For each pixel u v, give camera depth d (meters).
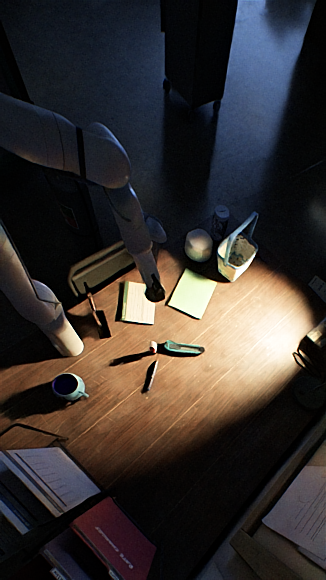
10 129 0.437
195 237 1.219
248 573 0.688
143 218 0.643
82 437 0.962
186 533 0.939
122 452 0.972
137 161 2.379
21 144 0.451
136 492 0.945
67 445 0.946
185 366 1.112
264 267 1.333
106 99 2.487
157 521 0.932
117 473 0.950
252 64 2.988
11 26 2.480
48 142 0.461
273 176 2.644
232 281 1.259
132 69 2.639
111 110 2.466
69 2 2.690
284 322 1.267
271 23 3.214
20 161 1.908
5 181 2.083
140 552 0.740
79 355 1.042
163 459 0.992
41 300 0.704
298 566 0.542
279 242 2.447
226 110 2.748
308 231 2.544
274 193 2.590
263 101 2.880
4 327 1.791
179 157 2.483
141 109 2.538
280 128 2.828
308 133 2.885
